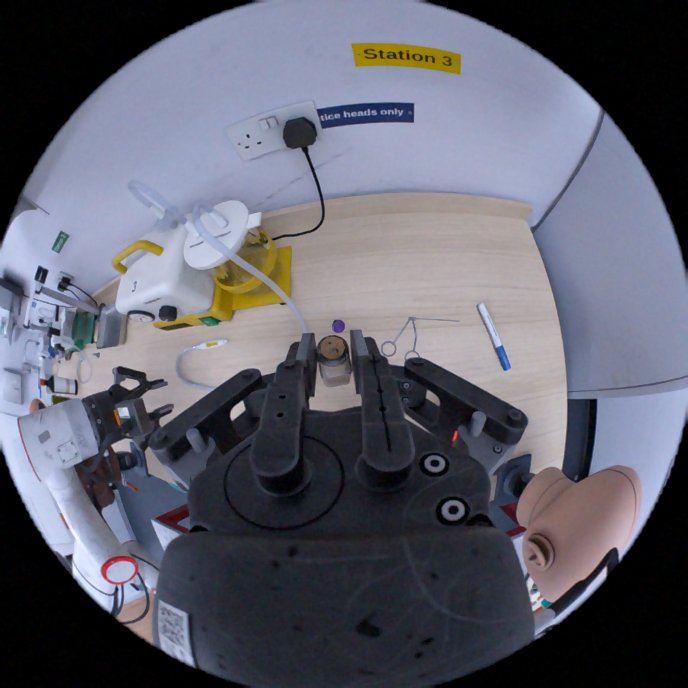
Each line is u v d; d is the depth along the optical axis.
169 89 0.098
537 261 0.389
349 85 0.181
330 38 0.086
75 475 0.116
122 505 1.285
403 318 0.419
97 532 0.082
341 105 0.219
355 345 0.123
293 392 0.079
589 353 0.314
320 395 0.419
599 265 0.241
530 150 0.222
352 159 0.341
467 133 0.243
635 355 0.156
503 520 0.881
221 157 0.290
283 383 0.084
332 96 0.202
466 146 0.274
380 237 0.452
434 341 0.403
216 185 0.356
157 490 1.247
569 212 0.287
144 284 0.298
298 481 0.051
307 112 0.225
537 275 0.385
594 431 0.763
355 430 0.069
